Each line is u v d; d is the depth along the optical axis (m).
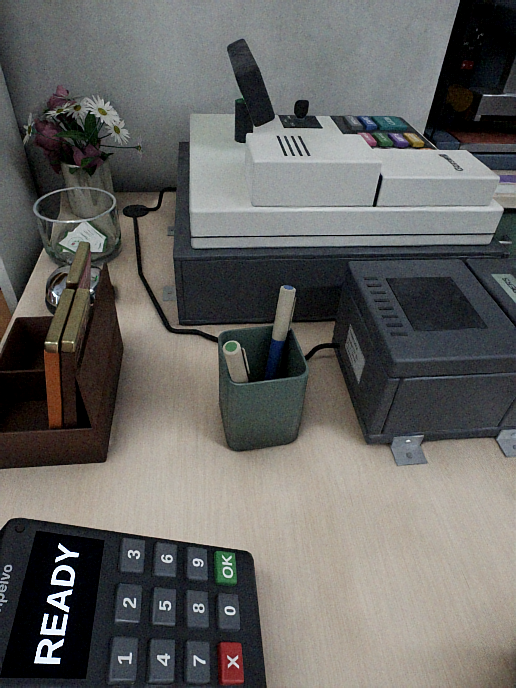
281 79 0.753
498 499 0.407
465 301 0.427
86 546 0.246
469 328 0.398
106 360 0.434
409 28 0.724
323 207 0.492
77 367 0.345
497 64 1.045
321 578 0.350
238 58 0.551
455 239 0.533
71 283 0.381
